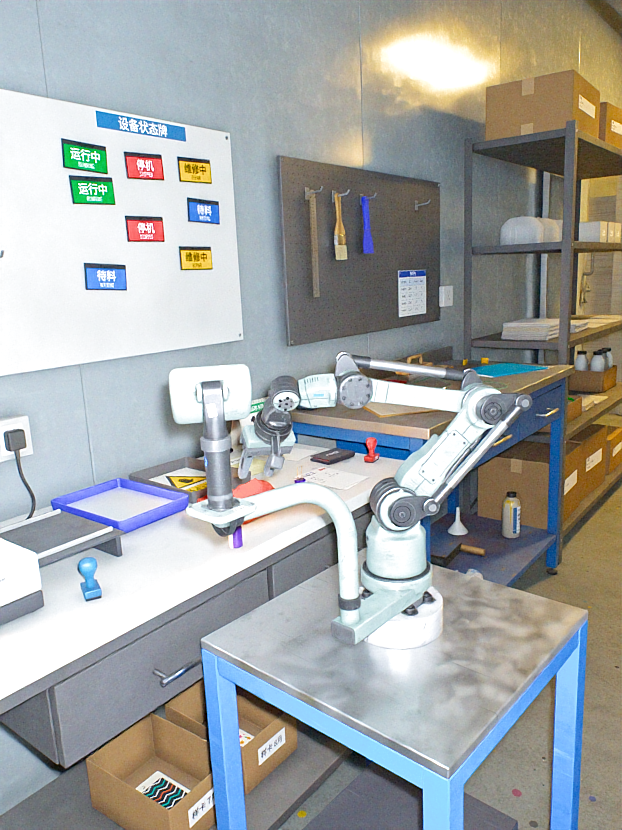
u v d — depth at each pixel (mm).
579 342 2805
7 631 928
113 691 996
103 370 1549
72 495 1435
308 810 1593
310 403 950
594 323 3388
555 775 1123
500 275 3326
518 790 1625
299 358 2121
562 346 2644
